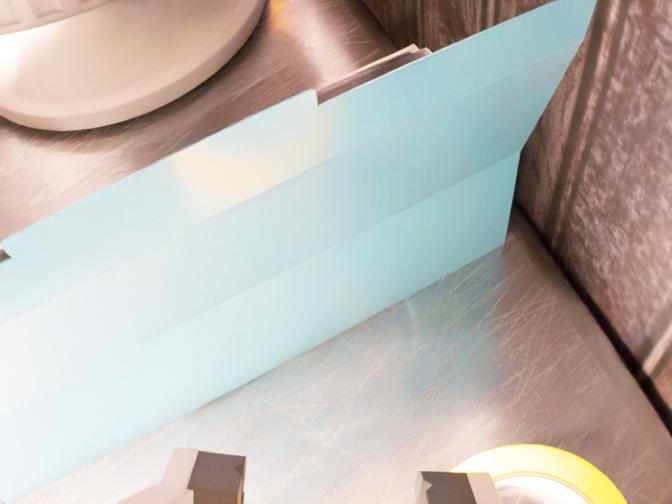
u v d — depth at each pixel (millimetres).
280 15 544
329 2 546
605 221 359
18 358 248
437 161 296
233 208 233
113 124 500
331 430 369
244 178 222
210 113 495
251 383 387
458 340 389
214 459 136
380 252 353
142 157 481
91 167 481
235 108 495
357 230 324
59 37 484
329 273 344
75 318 244
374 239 341
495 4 372
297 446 366
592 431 353
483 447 356
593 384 367
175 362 335
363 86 213
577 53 319
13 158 495
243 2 517
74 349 271
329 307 369
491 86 253
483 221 383
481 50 229
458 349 386
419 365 383
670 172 290
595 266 389
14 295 207
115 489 361
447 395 373
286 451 365
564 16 237
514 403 366
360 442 364
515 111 291
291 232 282
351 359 389
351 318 391
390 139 250
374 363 387
